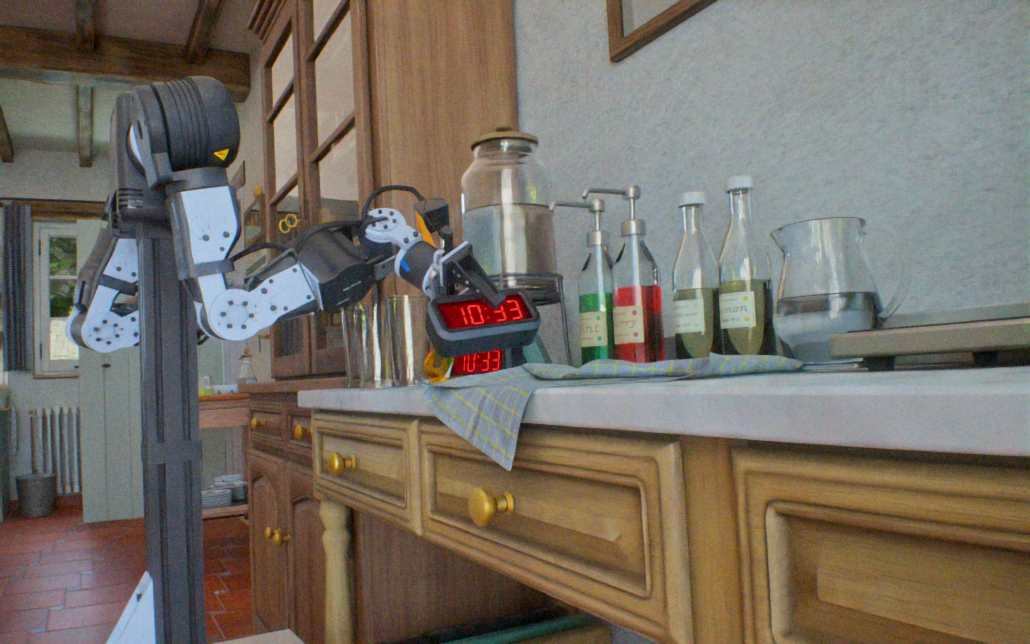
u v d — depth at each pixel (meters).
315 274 0.908
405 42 1.556
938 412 0.310
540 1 1.607
